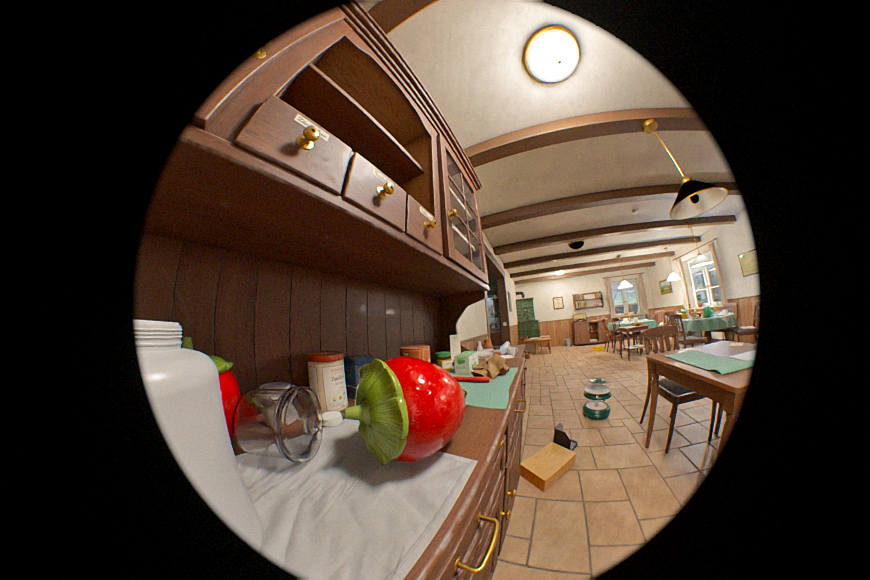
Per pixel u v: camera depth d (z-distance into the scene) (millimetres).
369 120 366
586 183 1483
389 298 760
